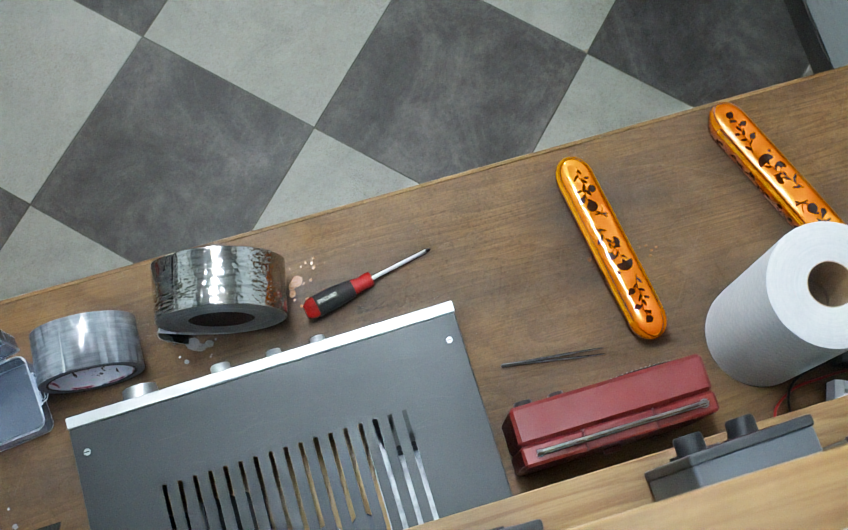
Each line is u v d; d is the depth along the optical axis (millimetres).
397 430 1103
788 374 1145
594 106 2286
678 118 1311
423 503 1084
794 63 2314
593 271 1261
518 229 1274
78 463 1093
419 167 2249
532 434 1087
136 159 2251
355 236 1271
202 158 2252
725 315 1159
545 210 1280
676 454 840
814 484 392
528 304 1250
